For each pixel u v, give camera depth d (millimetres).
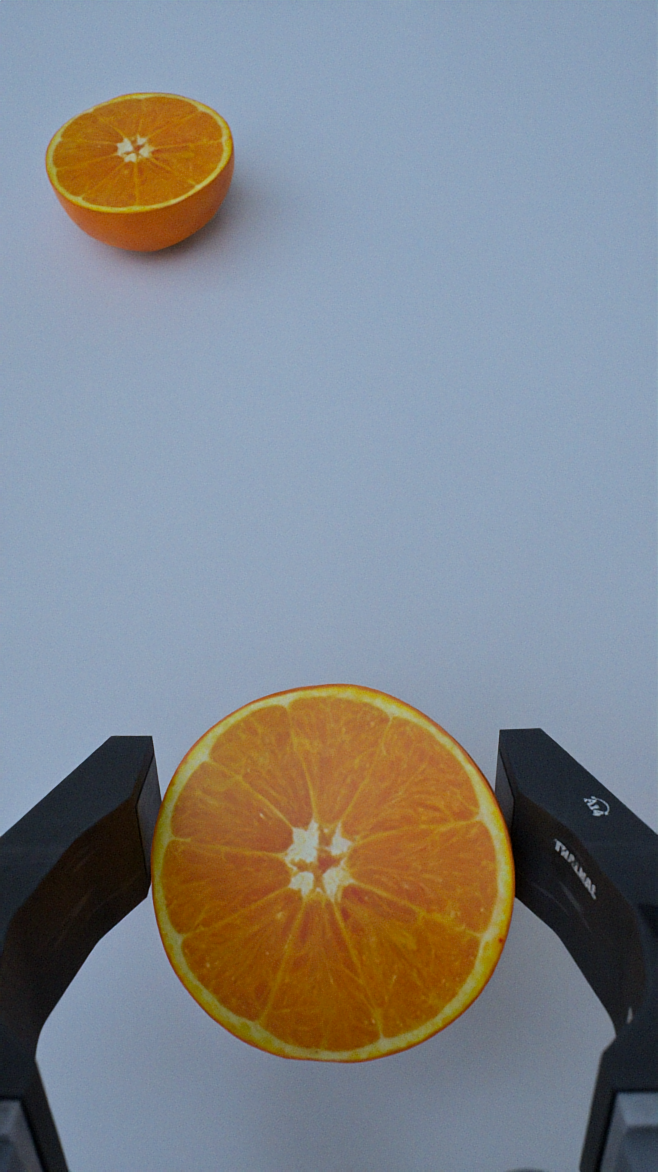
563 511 272
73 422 286
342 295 313
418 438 284
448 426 287
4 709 241
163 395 291
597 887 133
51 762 234
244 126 357
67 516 269
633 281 318
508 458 281
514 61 380
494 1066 202
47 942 134
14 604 255
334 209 334
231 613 255
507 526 269
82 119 310
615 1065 99
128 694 243
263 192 338
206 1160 192
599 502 274
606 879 129
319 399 291
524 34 390
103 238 302
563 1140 195
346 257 322
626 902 124
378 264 320
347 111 362
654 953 115
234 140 353
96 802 148
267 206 334
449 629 253
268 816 159
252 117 360
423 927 150
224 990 154
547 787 150
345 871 154
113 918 153
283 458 280
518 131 357
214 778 161
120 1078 200
